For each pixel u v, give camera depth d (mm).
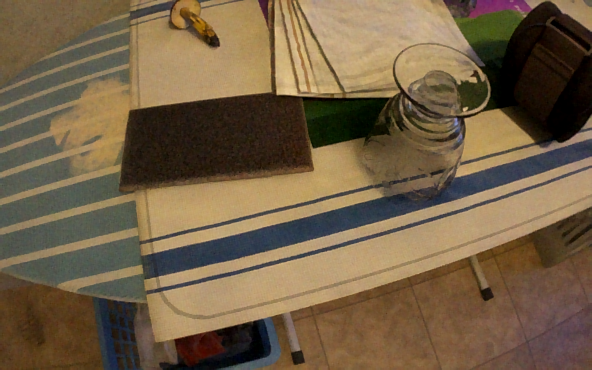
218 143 308
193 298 259
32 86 363
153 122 322
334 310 1132
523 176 302
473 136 321
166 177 294
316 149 316
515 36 278
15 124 339
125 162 303
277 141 310
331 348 1079
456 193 295
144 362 935
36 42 447
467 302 1129
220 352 969
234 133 315
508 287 1144
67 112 342
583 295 1110
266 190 299
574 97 254
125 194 300
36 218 290
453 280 1164
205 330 249
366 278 265
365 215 288
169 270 268
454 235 278
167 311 255
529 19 270
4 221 288
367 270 268
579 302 1100
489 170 305
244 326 1040
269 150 305
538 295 1124
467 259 1195
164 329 250
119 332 917
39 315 1109
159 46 377
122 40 388
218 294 261
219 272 268
